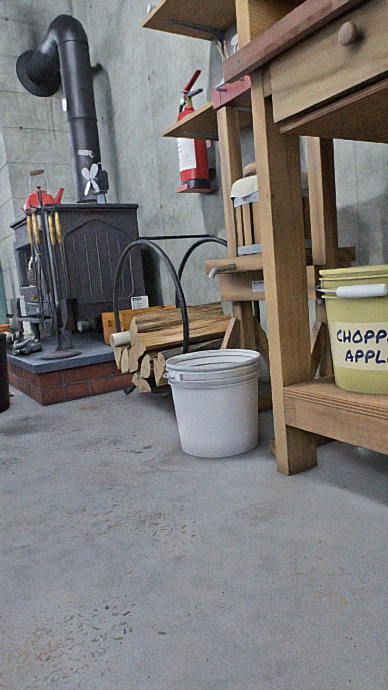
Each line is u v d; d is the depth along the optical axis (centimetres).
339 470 107.7
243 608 66.3
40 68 280.1
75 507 101.4
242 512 92.8
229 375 117.7
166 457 125.1
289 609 65.3
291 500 95.8
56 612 69.0
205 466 116.9
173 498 101.4
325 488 99.6
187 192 207.7
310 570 73.2
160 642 61.5
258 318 163.9
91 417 169.9
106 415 170.7
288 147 100.0
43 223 197.7
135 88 253.9
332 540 80.7
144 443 137.5
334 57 78.5
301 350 106.1
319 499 95.2
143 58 242.6
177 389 123.2
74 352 203.2
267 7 96.0
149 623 65.1
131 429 151.7
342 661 56.0
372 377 91.1
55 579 76.9
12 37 290.4
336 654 57.0
